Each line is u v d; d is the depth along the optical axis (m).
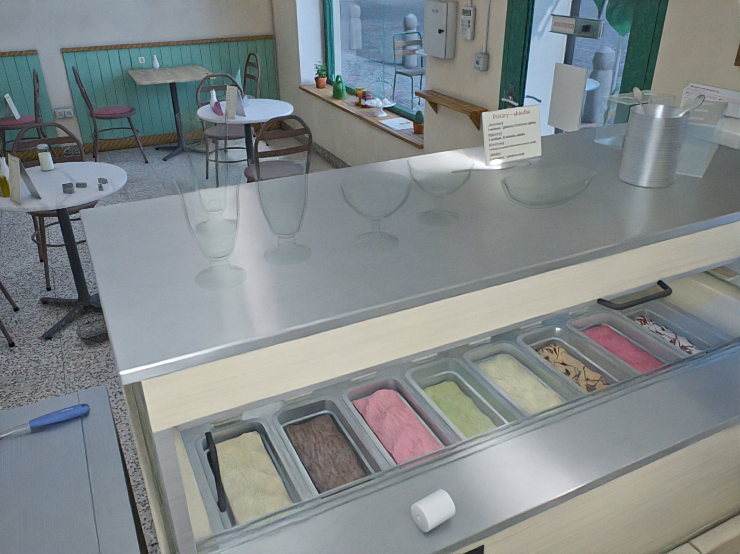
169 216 1.096
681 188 1.202
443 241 0.997
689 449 1.279
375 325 0.839
